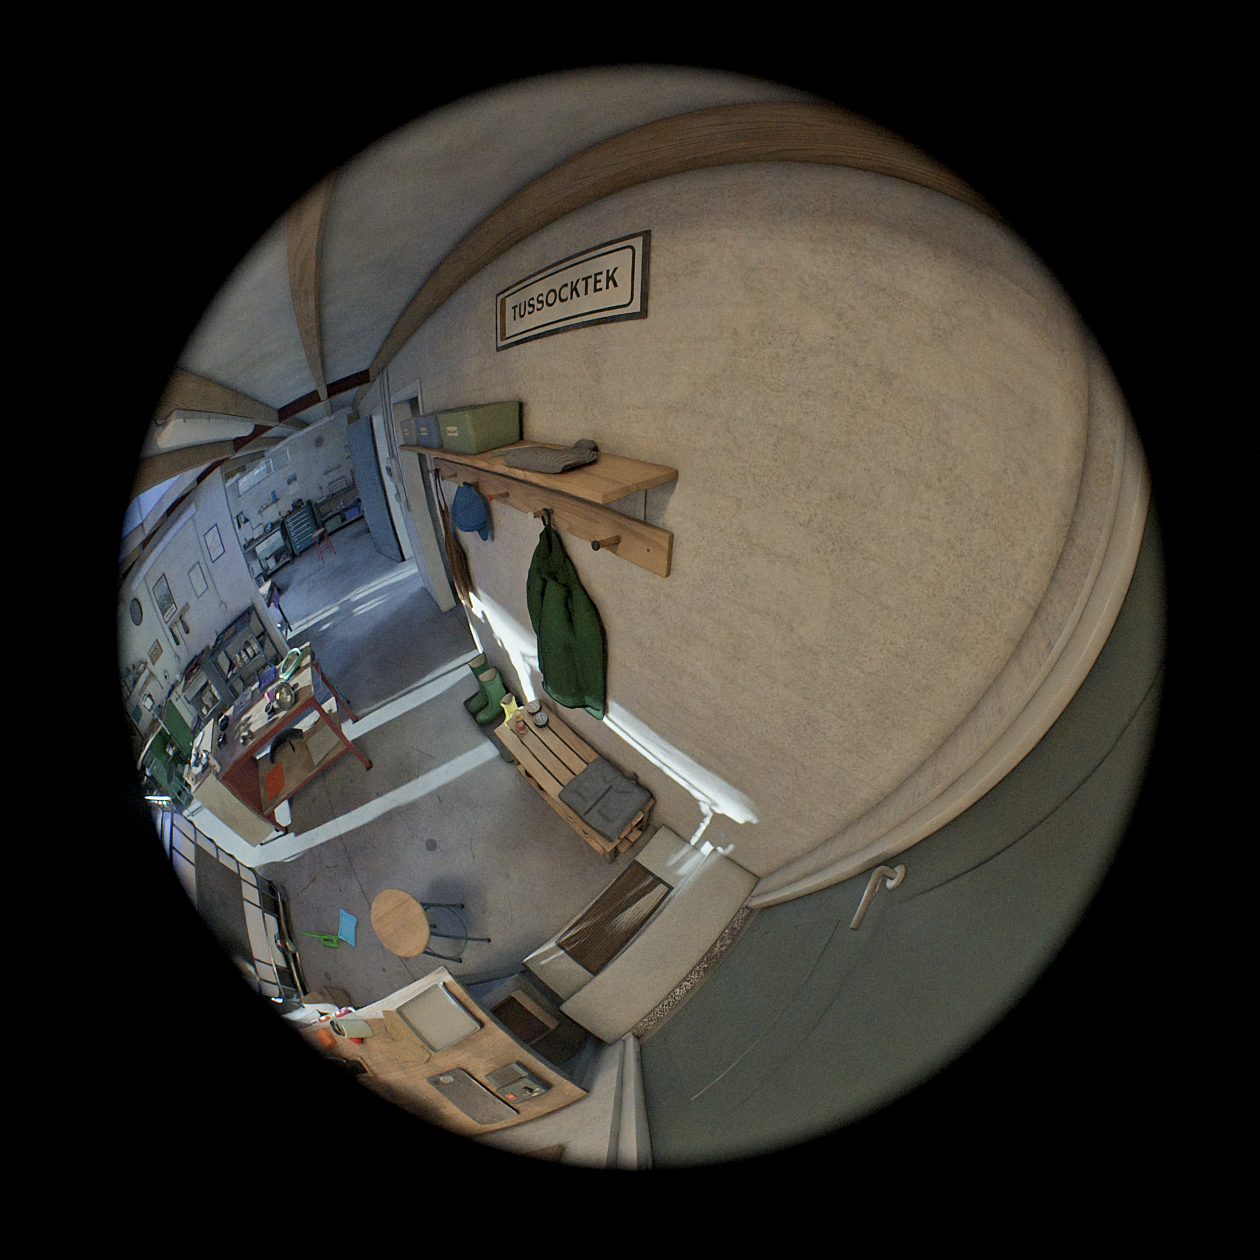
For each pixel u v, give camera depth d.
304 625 2.726
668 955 0.898
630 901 1.203
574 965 0.930
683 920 1.026
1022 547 0.223
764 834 0.962
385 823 1.413
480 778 1.805
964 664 0.354
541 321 0.584
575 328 0.545
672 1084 0.186
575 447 0.646
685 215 0.278
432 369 1.073
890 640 0.447
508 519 1.128
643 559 0.731
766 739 0.754
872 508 0.387
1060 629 0.153
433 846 1.398
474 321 0.738
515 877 1.366
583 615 0.938
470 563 1.669
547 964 0.915
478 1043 0.267
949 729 0.403
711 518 0.591
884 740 0.519
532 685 1.836
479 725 2.094
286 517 3.633
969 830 0.239
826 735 0.621
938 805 0.343
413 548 3.014
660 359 0.487
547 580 0.968
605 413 0.628
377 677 2.313
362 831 1.311
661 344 0.468
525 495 0.939
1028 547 0.214
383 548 3.918
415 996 0.321
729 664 0.730
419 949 0.588
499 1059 0.236
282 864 0.777
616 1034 0.578
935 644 0.387
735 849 1.162
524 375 0.723
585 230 0.379
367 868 1.134
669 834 1.490
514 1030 0.565
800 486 0.451
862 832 0.559
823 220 0.173
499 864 1.408
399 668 2.424
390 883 1.123
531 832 1.587
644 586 0.802
